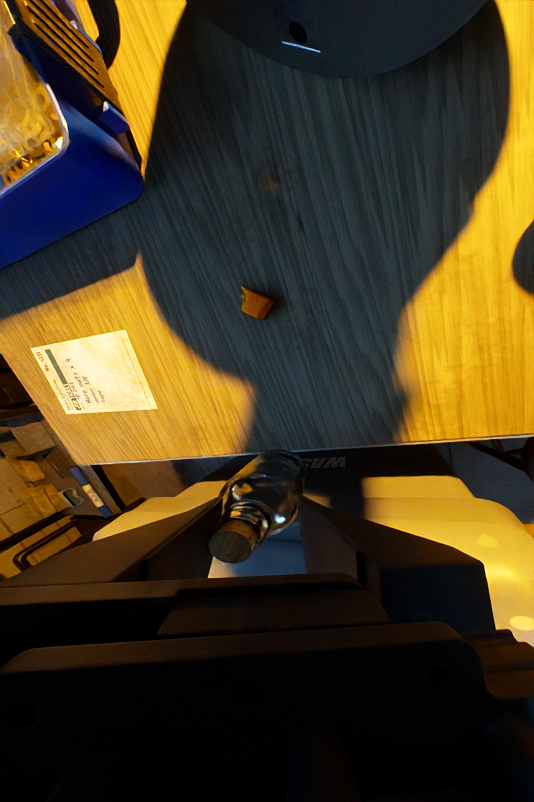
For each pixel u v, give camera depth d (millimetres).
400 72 135
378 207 159
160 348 248
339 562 63
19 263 256
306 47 131
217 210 186
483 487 1013
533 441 502
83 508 1656
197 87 161
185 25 151
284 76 148
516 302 158
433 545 56
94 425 323
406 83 136
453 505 238
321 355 206
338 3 107
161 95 168
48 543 1725
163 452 306
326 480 369
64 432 347
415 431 208
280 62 144
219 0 124
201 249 200
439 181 147
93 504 1600
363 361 198
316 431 235
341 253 174
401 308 177
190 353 240
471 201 146
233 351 227
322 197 165
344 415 221
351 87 142
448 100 134
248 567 227
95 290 243
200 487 430
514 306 159
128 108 176
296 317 200
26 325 288
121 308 243
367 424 218
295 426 239
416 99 137
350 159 154
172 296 223
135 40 161
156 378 264
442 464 362
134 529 68
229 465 517
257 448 262
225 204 183
